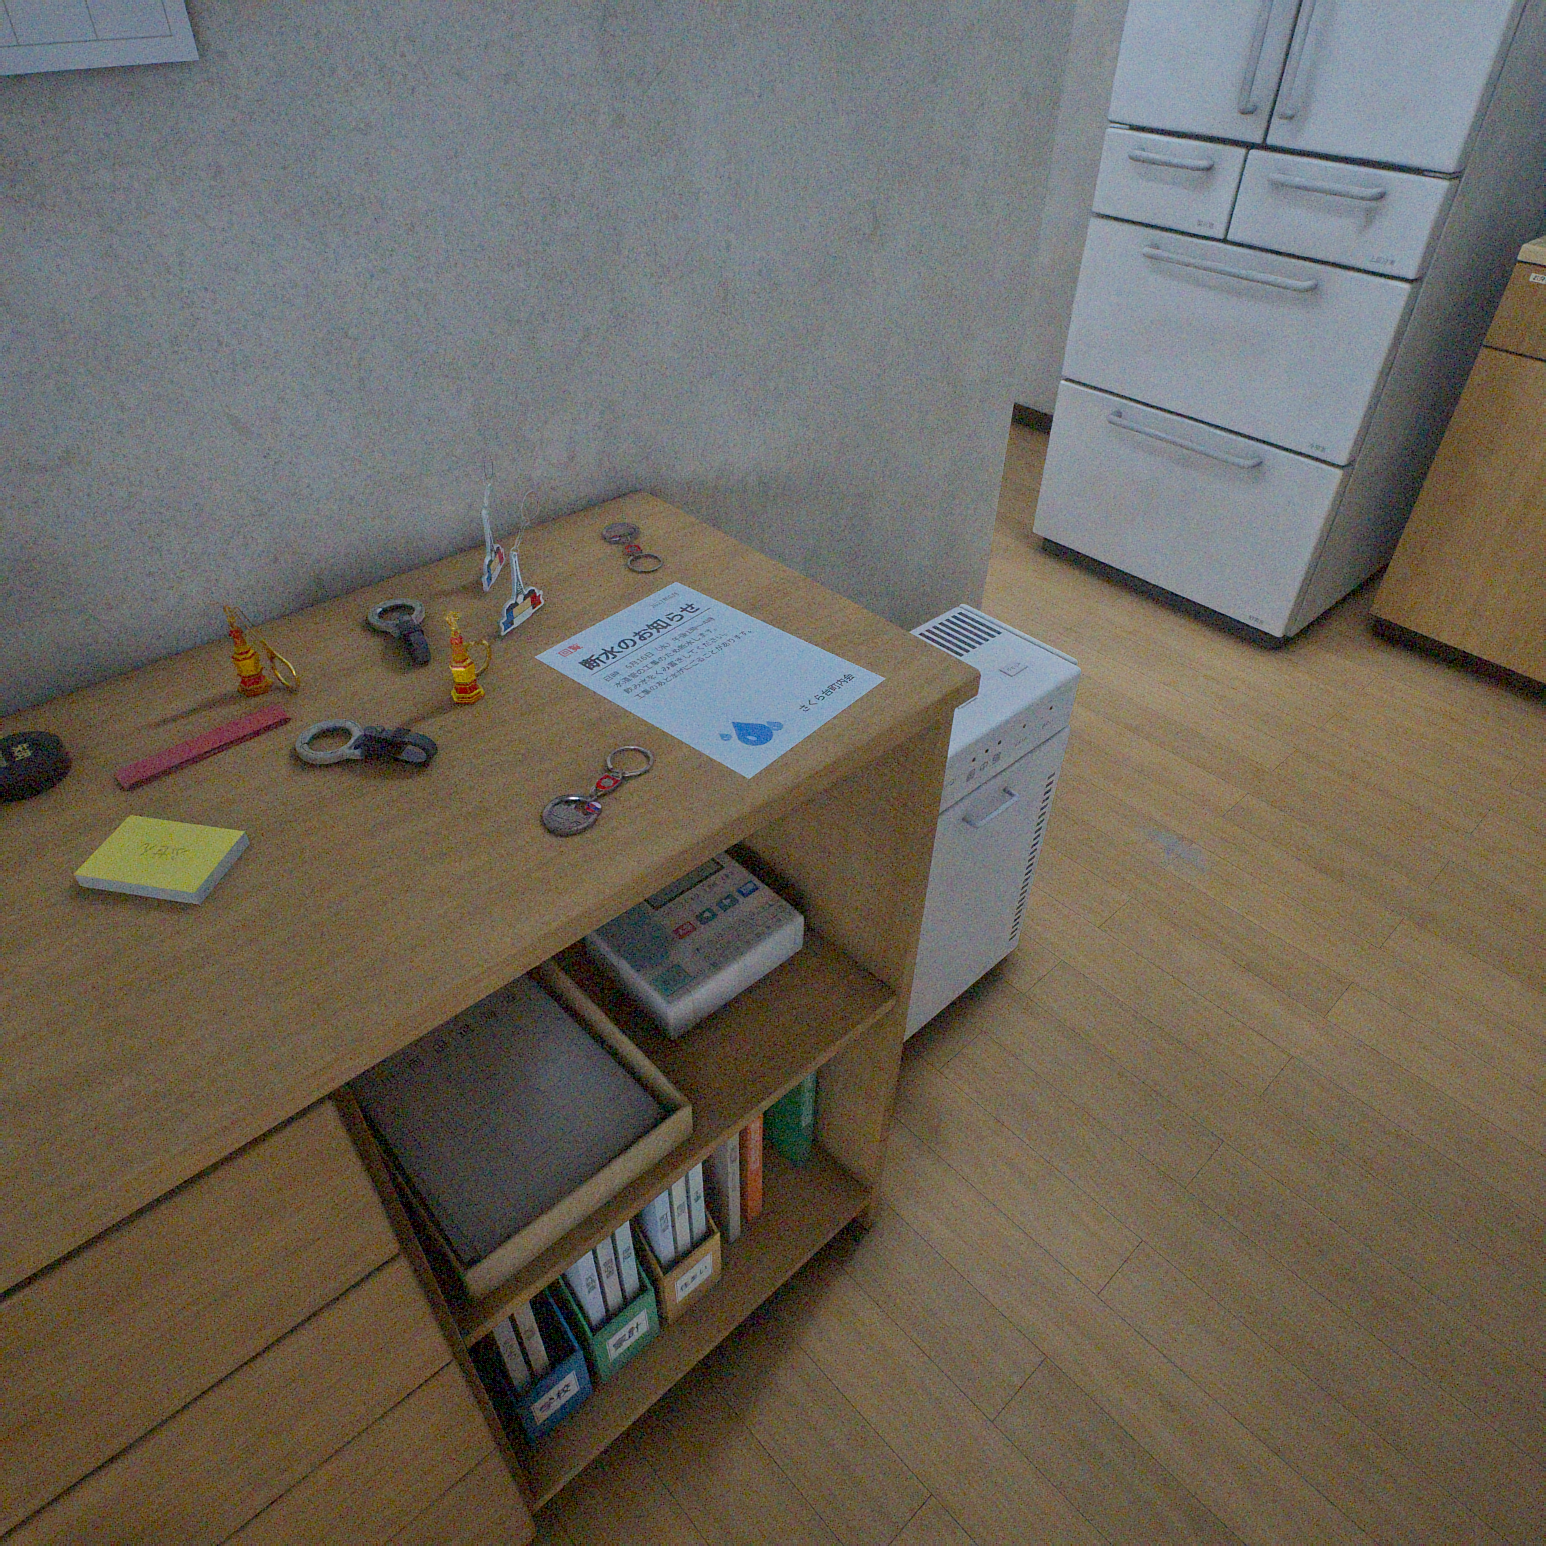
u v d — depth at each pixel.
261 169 0.694
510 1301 0.825
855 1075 1.216
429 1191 0.881
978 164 1.163
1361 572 2.657
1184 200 2.177
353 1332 0.651
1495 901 1.867
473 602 0.873
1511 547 2.230
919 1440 1.190
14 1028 0.534
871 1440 1.190
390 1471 0.770
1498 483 2.197
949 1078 1.569
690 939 1.053
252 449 0.778
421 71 0.732
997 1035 1.631
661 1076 0.934
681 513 1.007
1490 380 2.127
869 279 1.134
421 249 0.793
